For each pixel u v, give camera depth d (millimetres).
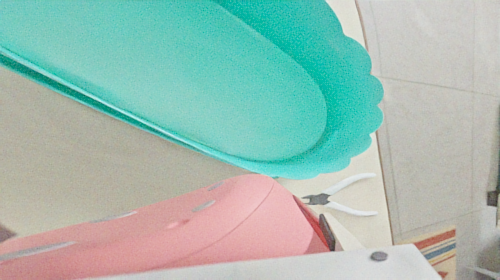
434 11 1226
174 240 109
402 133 1304
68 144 267
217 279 72
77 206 275
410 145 1358
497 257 2415
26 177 265
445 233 1760
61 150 267
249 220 121
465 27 1378
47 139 264
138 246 108
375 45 1074
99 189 276
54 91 263
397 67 1175
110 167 275
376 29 1061
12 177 264
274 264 83
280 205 137
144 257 107
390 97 1199
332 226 148
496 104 1758
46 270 107
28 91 260
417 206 1513
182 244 109
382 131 1223
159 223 119
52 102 263
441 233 1730
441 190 1617
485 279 2370
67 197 272
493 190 2024
